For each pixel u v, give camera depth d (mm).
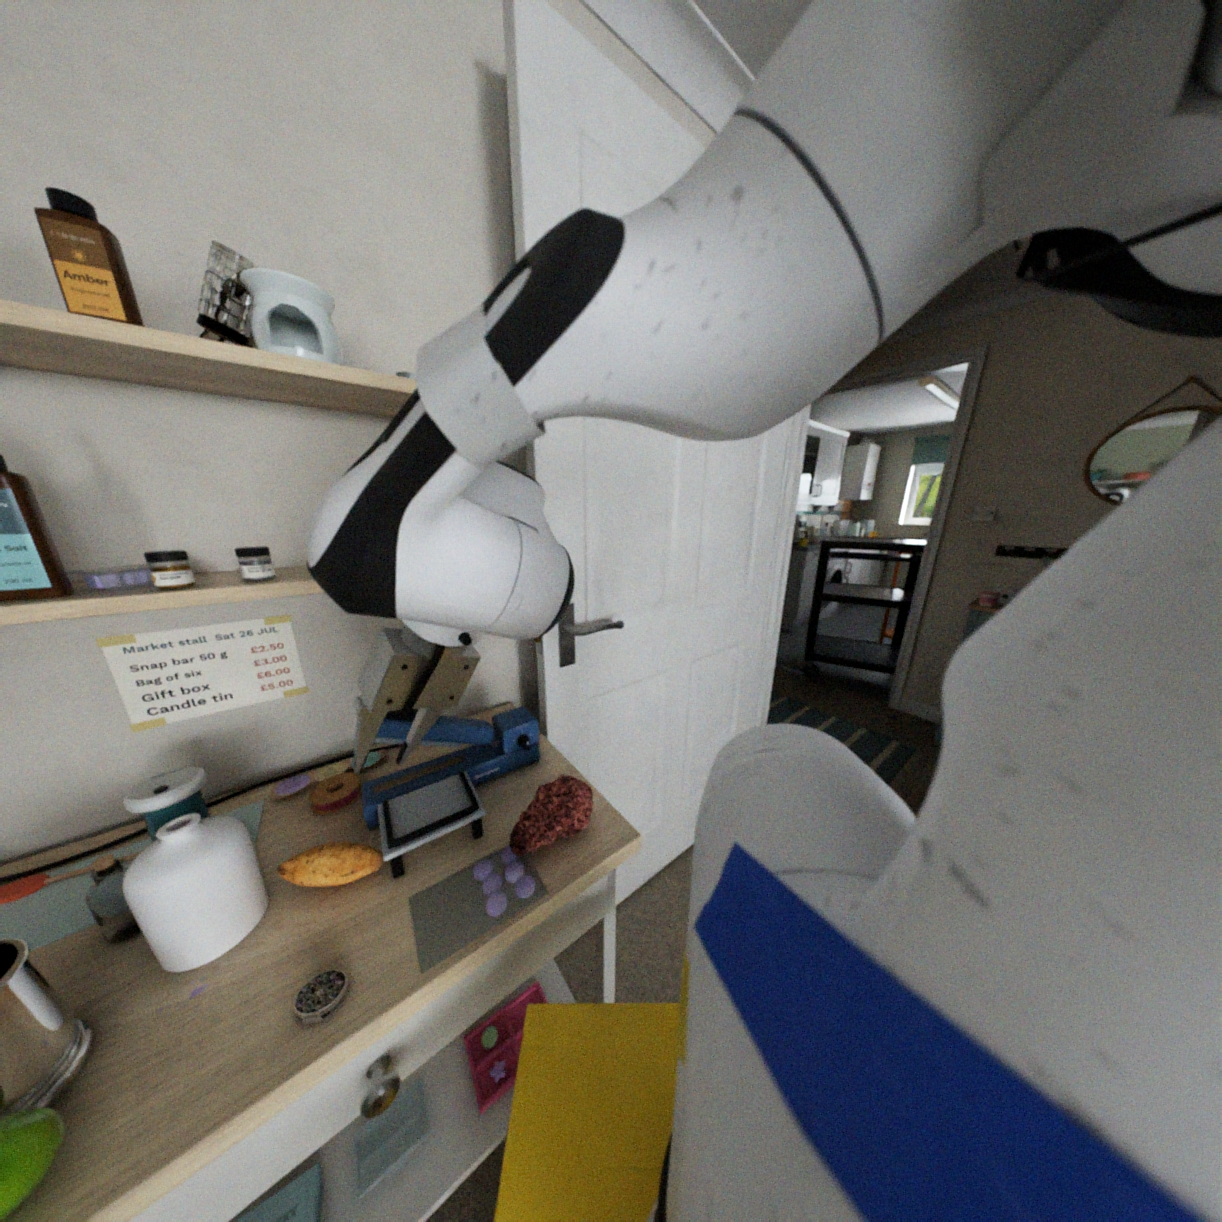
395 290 637
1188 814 62
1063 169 115
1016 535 1868
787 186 121
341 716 730
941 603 2144
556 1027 368
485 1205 682
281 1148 334
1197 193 109
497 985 454
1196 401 1436
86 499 492
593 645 891
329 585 210
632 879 1215
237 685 623
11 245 423
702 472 991
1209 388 1412
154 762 585
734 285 134
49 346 383
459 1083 706
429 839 496
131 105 449
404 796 566
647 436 853
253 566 492
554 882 482
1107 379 1586
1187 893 59
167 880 363
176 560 444
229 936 404
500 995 461
